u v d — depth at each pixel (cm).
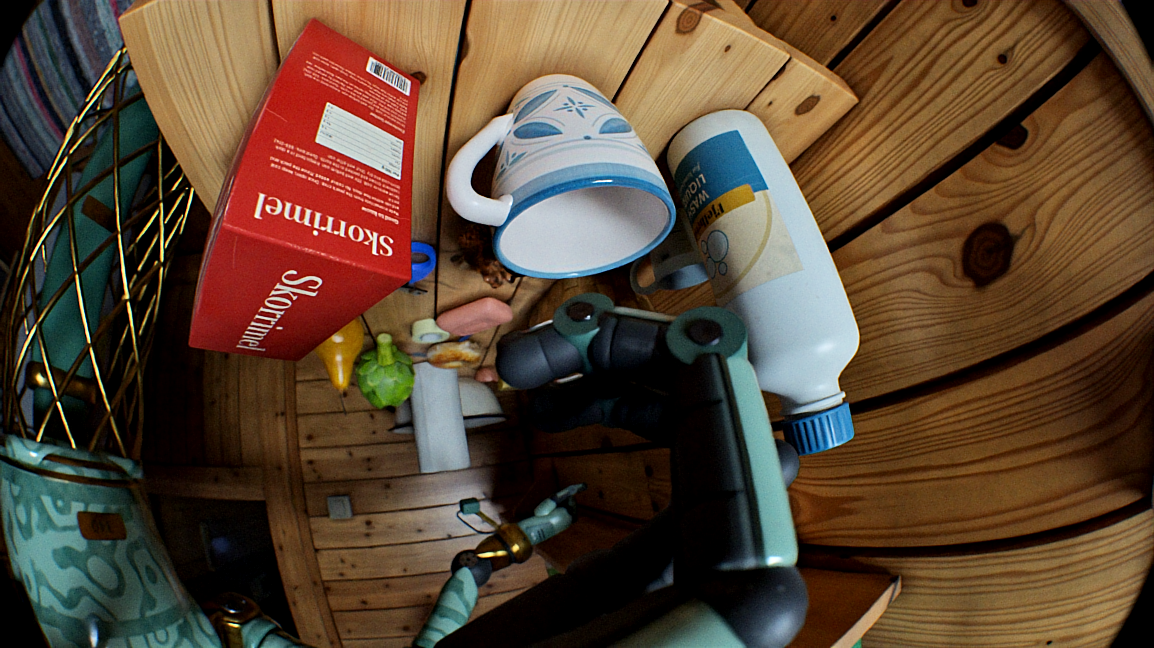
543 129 15.7
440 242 34.1
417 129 20.9
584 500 86.7
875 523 23.5
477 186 27.8
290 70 10.3
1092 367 7.6
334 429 112.9
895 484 22.4
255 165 8.8
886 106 20.9
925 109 17.8
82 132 33.1
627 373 6.8
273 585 175.7
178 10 6.6
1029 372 12.6
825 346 18.4
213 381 100.1
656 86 21.3
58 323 15.0
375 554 102.1
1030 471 11.4
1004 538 12.4
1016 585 9.1
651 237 20.5
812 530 29.9
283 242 9.5
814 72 20.3
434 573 106.6
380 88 14.7
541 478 104.0
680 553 5.3
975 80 13.0
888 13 18.0
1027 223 12.2
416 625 96.3
